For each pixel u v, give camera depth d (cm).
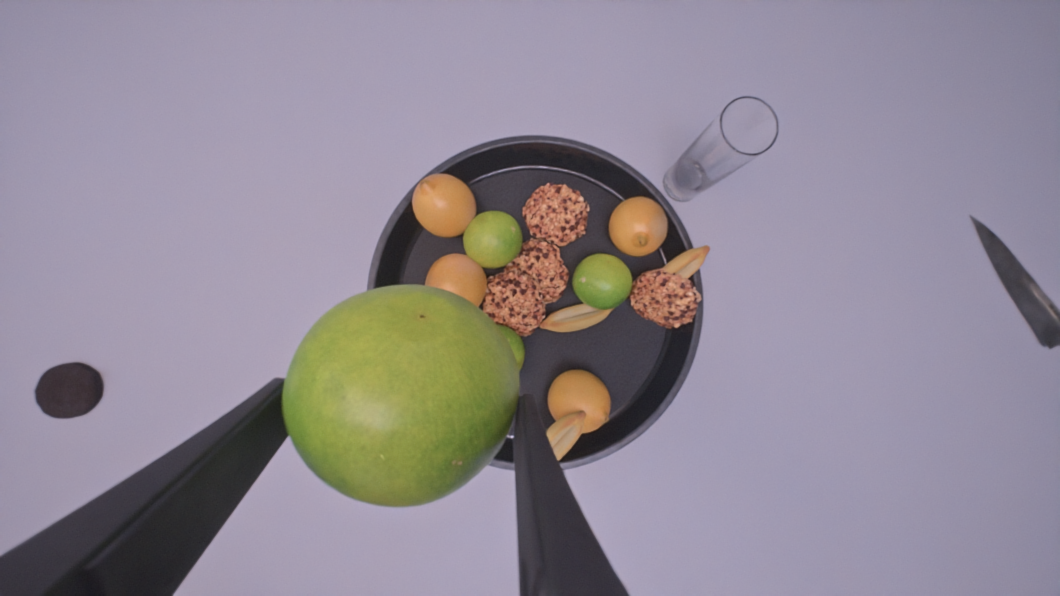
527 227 43.9
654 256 45.4
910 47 50.5
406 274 43.0
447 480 9.4
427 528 41.7
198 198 42.2
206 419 40.7
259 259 42.3
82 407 39.0
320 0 44.8
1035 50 52.0
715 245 46.5
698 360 45.4
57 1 42.4
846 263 47.7
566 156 43.5
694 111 47.5
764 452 45.2
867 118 49.3
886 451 46.4
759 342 46.1
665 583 43.3
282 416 10.5
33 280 40.3
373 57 44.8
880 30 50.3
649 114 47.0
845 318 47.2
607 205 45.4
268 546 40.4
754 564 44.2
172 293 41.3
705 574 43.7
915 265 48.4
